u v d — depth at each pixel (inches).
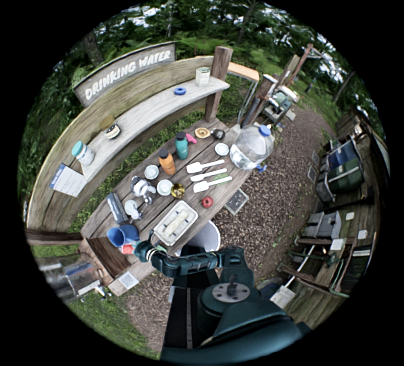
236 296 4.25
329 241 29.25
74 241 15.44
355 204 30.44
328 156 68.12
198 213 26.88
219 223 56.43
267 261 51.21
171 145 31.63
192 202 27.53
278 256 52.37
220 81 19.78
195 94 17.03
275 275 47.92
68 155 9.40
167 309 35.98
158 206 26.34
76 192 14.18
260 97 31.67
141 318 28.57
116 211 22.18
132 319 25.91
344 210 40.54
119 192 26.02
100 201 51.68
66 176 10.43
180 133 22.62
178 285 13.34
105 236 21.71
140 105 15.26
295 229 58.51
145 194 21.51
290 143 80.93
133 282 18.69
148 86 13.87
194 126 34.54
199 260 13.71
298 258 46.85
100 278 10.42
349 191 42.23
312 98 162.10
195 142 32.08
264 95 30.85
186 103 16.60
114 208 22.30
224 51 13.20
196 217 25.42
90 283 7.21
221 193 28.91
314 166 78.29
